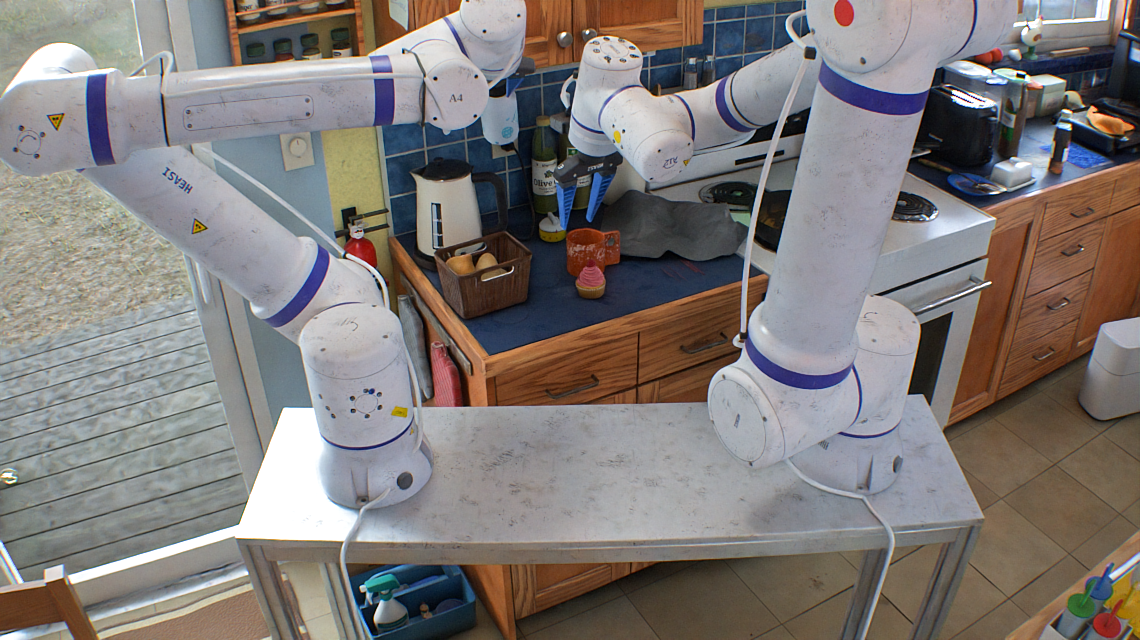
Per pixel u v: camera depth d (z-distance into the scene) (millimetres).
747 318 2061
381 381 1328
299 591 2393
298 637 1522
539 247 2139
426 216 2006
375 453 1383
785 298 1152
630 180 2280
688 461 1506
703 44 2366
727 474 1475
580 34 1832
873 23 867
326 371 1299
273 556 1375
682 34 1950
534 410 1631
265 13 1802
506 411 1629
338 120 1173
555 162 2229
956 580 1437
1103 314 3086
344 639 1947
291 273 1393
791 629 2265
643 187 2324
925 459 1487
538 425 1594
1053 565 2379
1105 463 2743
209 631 2245
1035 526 2524
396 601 2181
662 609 2343
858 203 1024
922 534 1372
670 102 1429
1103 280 2957
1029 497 2635
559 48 1825
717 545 1368
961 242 2239
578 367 1881
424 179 1970
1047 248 2614
